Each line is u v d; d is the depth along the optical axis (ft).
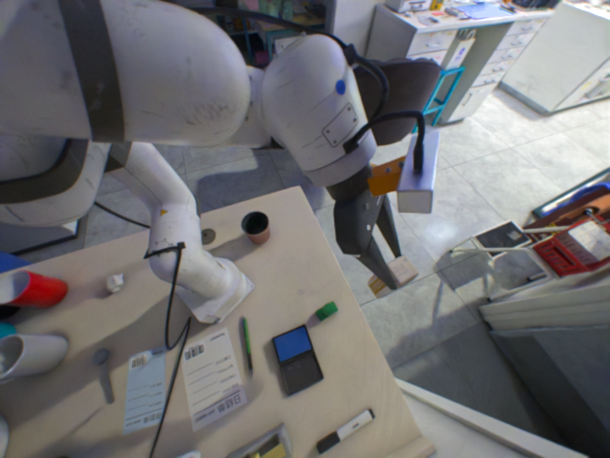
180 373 1.515
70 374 1.497
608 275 2.798
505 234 4.303
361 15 4.803
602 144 6.929
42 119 0.346
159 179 1.019
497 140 6.907
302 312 1.735
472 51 5.622
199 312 1.494
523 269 4.684
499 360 3.805
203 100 0.384
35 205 0.475
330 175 0.596
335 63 0.464
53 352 1.459
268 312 1.732
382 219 0.928
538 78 7.390
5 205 0.449
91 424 1.364
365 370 1.541
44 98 0.321
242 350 1.594
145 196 1.070
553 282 3.709
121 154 0.734
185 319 1.695
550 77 7.105
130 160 0.878
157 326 1.666
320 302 1.777
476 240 4.237
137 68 0.332
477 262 4.754
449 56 5.280
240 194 5.622
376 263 0.794
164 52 0.334
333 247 4.891
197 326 1.671
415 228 5.176
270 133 0.665
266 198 2.312
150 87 0.349
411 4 4.295
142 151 0.885
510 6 4.849
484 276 4.593
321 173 0.602
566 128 7.324
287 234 2.094
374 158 6.378
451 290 4.433
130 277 1.857
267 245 2.031
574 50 6.421
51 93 0.319
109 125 0.365
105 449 1.305
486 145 6.770
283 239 2.066
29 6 0.276
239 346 1.607
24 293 1.482
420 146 0.496
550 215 4.480
